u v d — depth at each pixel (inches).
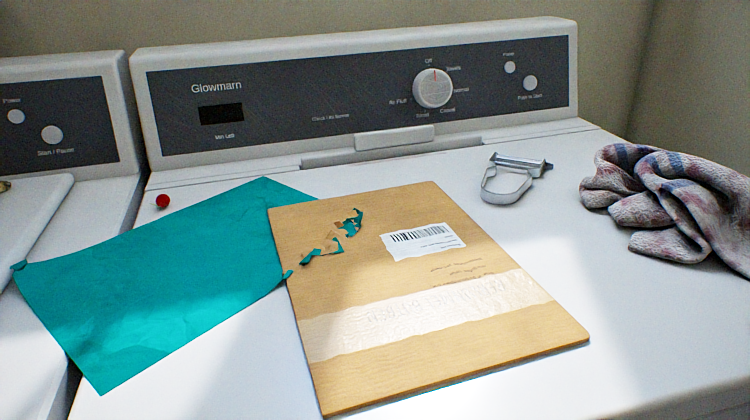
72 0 30.92
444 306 16.11
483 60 30.48
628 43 42.56
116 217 22.69
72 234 21.46
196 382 13.89
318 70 28.22
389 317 15.72
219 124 27.49
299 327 15.46
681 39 39.46
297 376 13.95
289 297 17.08
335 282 17.44
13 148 25.35
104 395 13.62
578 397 13.00
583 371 13.76
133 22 32.28
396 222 21.06
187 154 27.44
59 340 15.58
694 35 38.30
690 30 38.57
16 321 16.51
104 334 15.75
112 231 21.57
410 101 29.87
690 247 18.31
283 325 15.84
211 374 14.13
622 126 46.30
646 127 44.24
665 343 14.60
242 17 33.81
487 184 24.38
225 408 13.07
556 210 21.84
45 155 25.75
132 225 24.16
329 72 28.39
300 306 16.35
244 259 19.19
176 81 26.55
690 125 39.81
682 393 13.06
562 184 24.09
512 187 23.99
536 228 20.55
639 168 20.86
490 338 14.77
